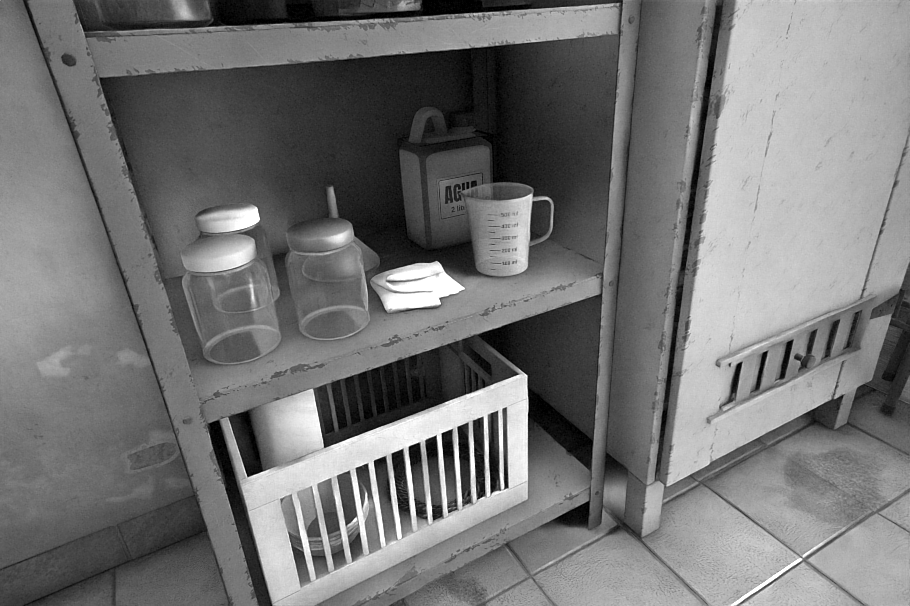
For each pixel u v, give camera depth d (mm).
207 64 493
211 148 862
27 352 844
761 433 1051
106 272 855
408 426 788
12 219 779
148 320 541
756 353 927
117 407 932
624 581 944
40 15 430
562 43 867
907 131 915
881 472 1132
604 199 872
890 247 1021
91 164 476
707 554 983
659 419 909
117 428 944
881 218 976
